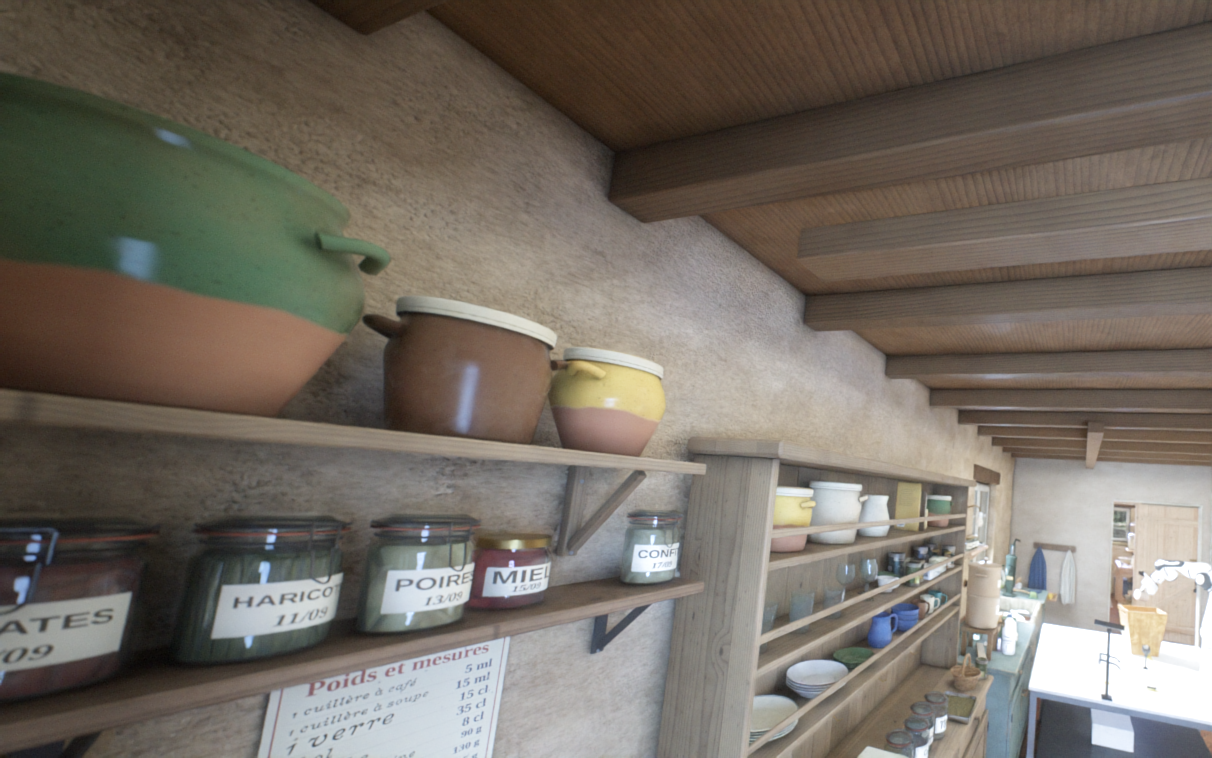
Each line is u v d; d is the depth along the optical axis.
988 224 0.807
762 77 0.713
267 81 0.529
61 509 0.432
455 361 0.555
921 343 1.935
